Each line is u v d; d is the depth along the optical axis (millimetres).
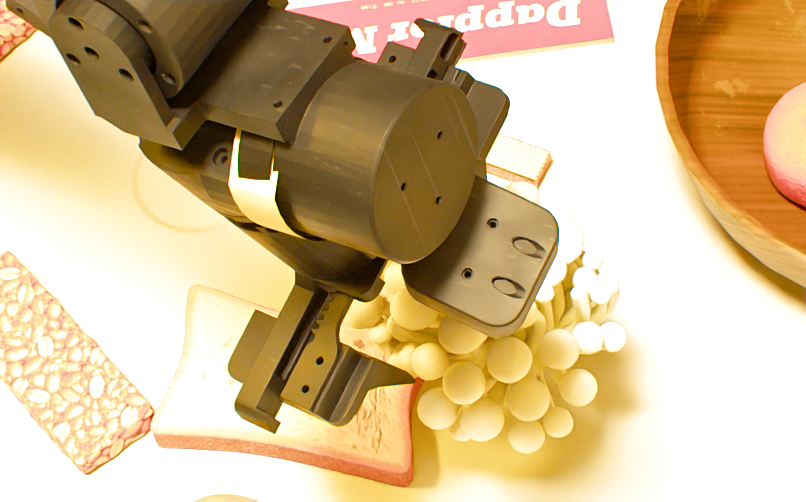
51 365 1025
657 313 1035
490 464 999
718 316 1032
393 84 734
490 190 796
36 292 1047
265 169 744
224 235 1075
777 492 982
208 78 748
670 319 1033
